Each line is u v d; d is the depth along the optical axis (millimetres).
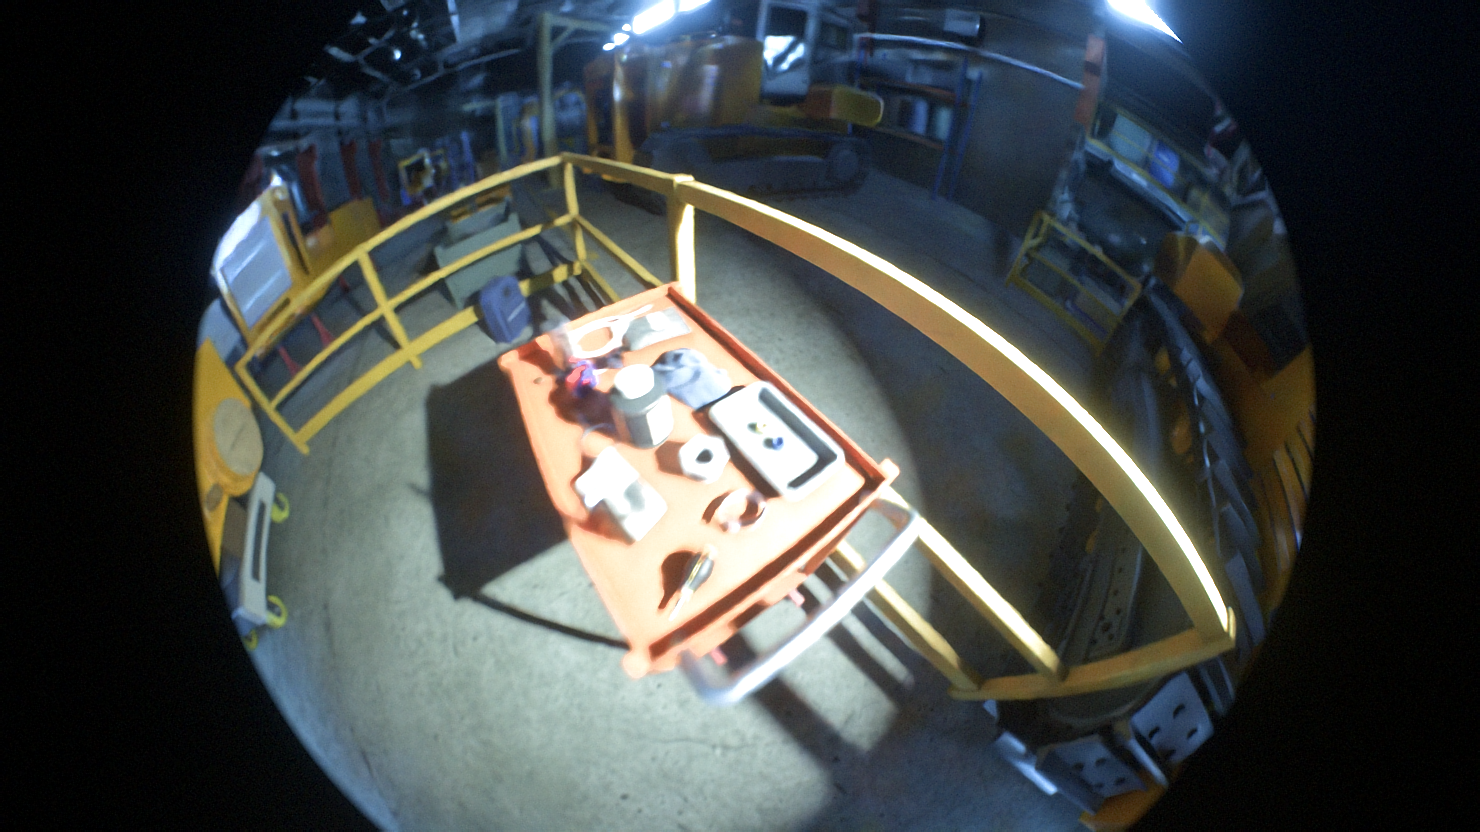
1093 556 861
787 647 314
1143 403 1134
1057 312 2845
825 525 489
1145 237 4057
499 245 1764
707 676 303
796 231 607
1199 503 404
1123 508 282
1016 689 556
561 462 519
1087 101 2378
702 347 726
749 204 682
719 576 430
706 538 465
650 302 831
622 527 396
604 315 770
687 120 3024
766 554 456
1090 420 328
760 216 660
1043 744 396
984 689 689
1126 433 1174
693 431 584
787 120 3796
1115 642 438
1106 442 303
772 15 2837
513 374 659
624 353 700
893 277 497
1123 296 4200
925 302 471
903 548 399
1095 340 2534
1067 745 273
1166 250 1155
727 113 3227
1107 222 4949
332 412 1210
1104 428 1684
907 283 487
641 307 814
